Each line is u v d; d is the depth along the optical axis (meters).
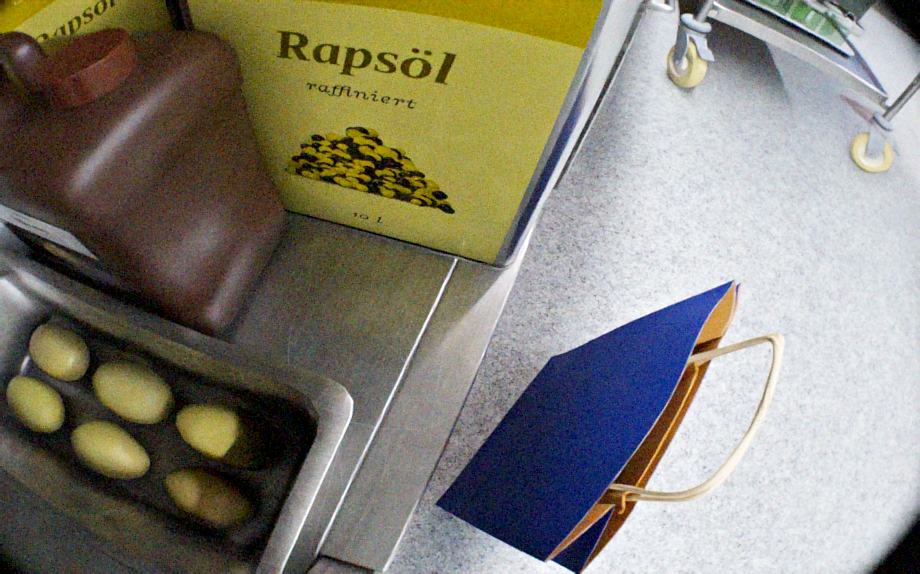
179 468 0.304
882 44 1.622
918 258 0.742
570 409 0.378
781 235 0.710
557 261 0.645
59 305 0.305
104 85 0.160
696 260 0.667
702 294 0.323
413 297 0.389
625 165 0.743
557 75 0.204
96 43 0.155
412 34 0.202
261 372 0.253
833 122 0.935
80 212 0.167
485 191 0.309
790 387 0.578
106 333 0.318
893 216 0.793
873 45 1.524
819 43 0.747
